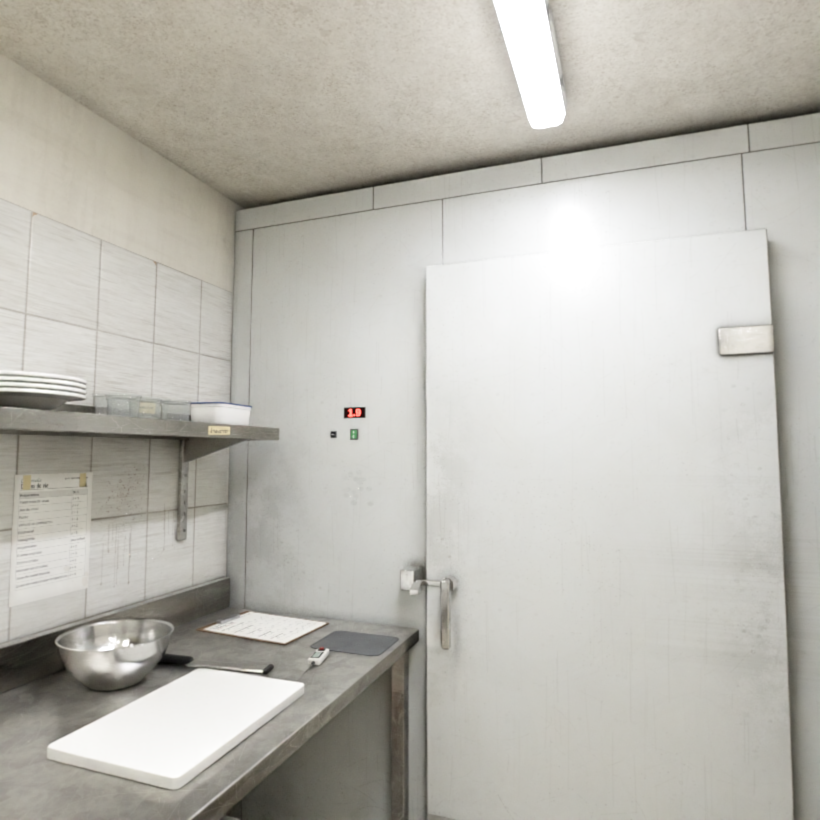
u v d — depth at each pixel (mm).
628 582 1503
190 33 1257
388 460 1831
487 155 1784
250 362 2040
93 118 1548
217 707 1136
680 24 1229
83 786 893
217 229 2022
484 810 1581
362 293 1909
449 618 1600
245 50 1313
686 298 1508
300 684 1253
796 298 1477
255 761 973
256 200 2101
